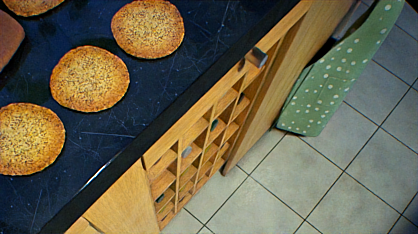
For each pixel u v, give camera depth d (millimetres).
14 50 221
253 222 1137
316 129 1077
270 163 1196
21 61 226
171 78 224
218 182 1174
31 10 234
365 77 1300
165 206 817
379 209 1156
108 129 213
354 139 1227
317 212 1150
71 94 217
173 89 222
